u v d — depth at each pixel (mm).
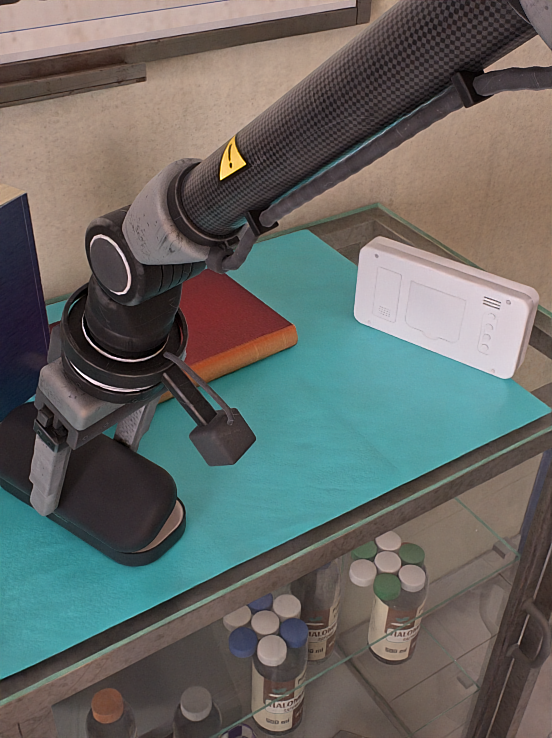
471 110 1056
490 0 230
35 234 816
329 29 857
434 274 757
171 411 727
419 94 265
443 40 245
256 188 330
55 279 855
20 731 548
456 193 1123
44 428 504
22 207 650
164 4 751
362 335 822
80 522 585
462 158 1094
